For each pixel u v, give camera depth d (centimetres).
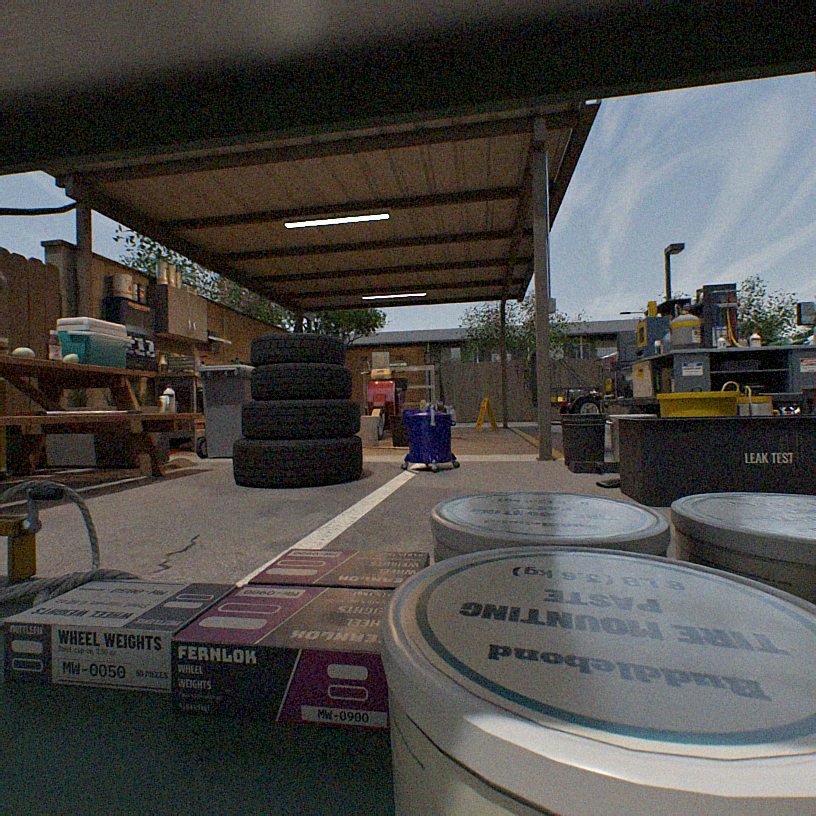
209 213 531.8
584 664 16.8
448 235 611.7
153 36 52.3
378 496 226.6
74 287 435.5
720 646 17.9
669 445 188.8
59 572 125.7
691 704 14.5
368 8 49.3
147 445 321.3
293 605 39.8
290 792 26.9
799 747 12.6
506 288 785.8
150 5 48.3
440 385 1384.2
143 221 511.0
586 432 315.6
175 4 48.3
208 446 438.0
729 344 463.8
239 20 50.4
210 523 178.2
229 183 463.5
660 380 481.1
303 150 398.2
